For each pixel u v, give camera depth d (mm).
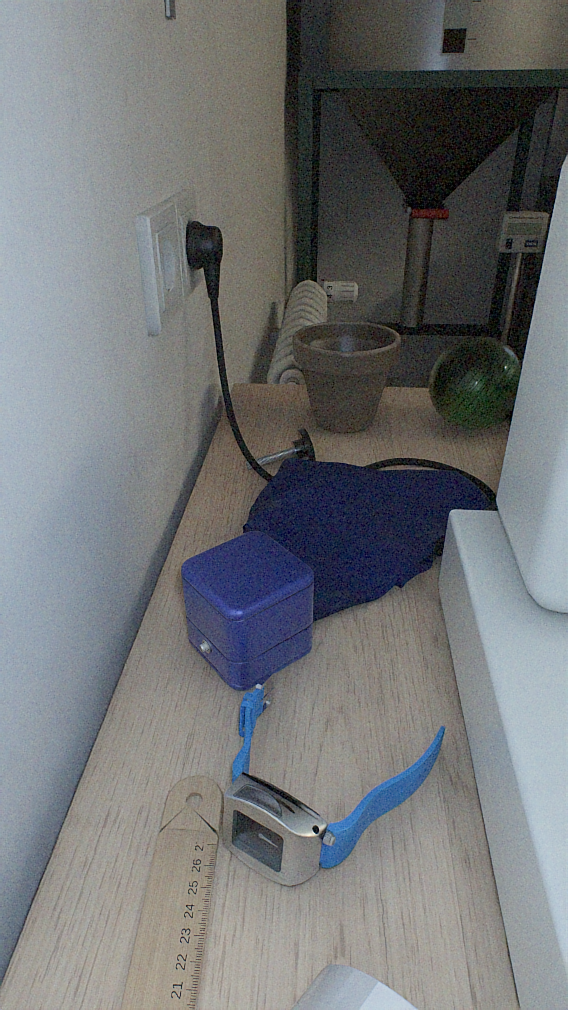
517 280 1837
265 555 404
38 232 309
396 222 2314
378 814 320
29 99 295
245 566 395
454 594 407
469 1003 260
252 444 684
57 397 337
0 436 280
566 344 297
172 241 514
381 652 425
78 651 379
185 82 584
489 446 677
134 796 338
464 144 1710
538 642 328
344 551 500
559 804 252
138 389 477
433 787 341
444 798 336
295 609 390
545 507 319
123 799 336
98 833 321
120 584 452
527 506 346
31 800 324
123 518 454
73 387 357
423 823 324
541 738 278
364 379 658
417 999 261
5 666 293
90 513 390
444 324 2446
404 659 420
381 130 1687
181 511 632
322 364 645
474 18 1473
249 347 1094
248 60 961
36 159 304
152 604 467
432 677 406
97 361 392
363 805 303
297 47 1934
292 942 279
